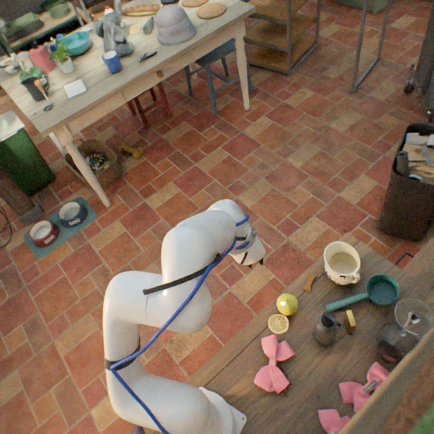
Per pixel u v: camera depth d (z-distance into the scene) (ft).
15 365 6.306
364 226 6.809
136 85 6.886
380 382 2.603
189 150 8.844
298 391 2.709
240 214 2.420
